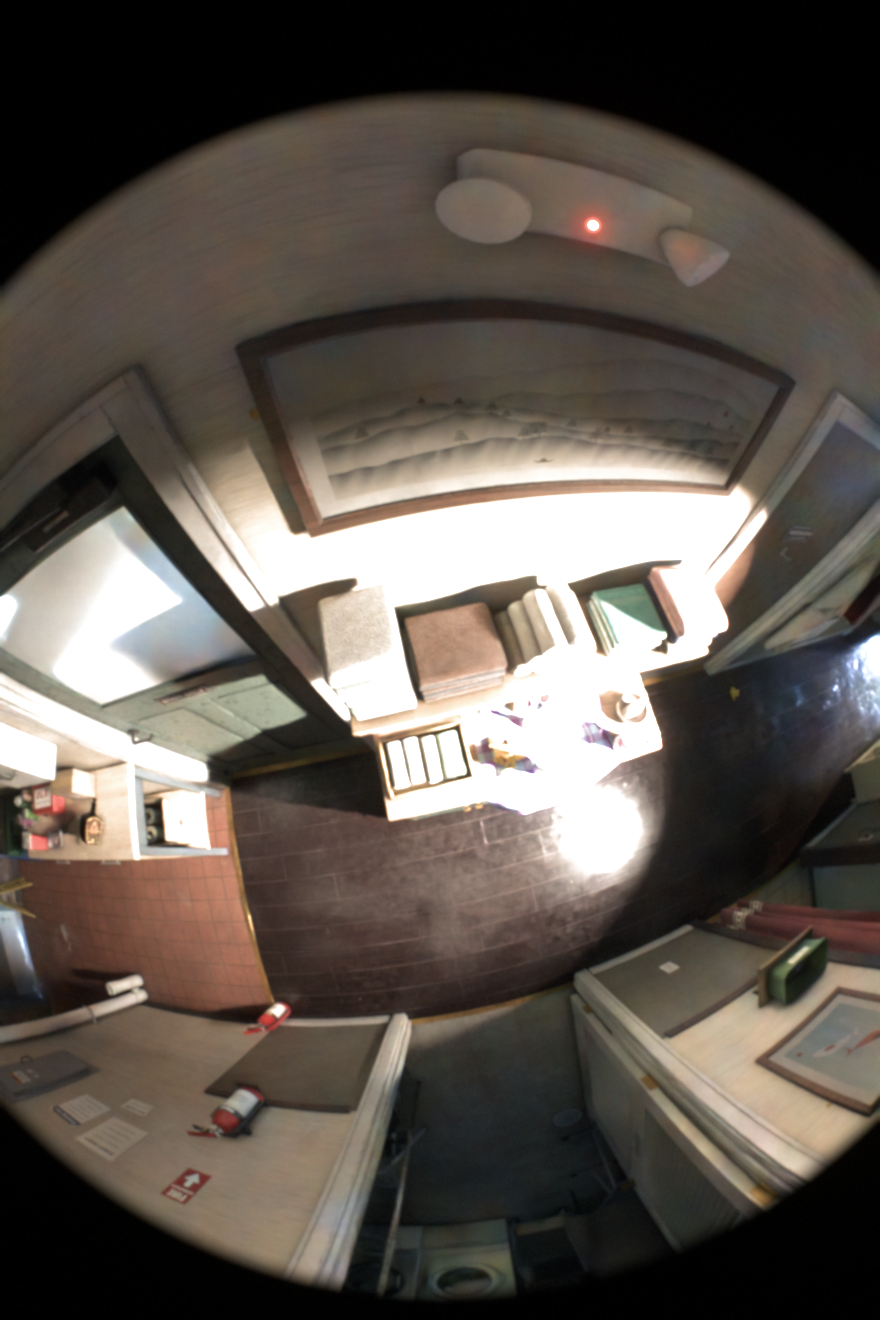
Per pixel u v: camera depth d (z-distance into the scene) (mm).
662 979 1323
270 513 531
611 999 1316
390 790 1283
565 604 830
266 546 595
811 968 696
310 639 918
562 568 875
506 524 696
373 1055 1243
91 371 181
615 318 285
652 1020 1019
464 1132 1318
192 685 1096
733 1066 516
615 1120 877
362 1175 434
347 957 1827
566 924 1876
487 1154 1212
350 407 393
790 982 713
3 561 360
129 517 492
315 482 497
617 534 778
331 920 1906
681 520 748
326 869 2012
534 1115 1359
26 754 816
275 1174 357
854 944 648
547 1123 1317
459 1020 1680
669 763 2179
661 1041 835
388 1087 984
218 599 778
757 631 1791
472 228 148
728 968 1114
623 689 1444
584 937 1841
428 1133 1316
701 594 846
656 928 1822
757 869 1881
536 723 1335
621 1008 1200
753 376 338
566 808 2113
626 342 329
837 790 2003
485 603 874
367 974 1791
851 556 972
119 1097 441
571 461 553
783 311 186
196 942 1801
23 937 1520
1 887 1400
